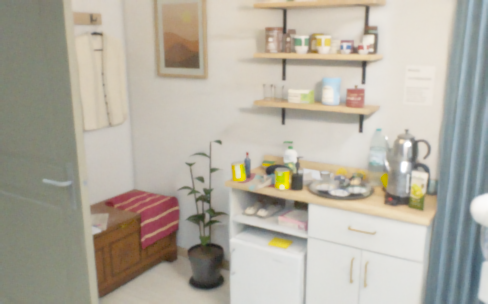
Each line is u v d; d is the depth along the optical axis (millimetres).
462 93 2026
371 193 2401
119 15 3422
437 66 2388
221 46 3054
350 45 2473
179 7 3154
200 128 3286
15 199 2379
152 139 3553
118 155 3581
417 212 2188
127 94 3583
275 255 2544
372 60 2556
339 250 2382
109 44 3297
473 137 2066
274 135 2980
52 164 2160
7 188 2405
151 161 3607
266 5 2599
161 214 3319
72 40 1944
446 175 2219
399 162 2266
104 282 2962
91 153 3357
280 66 2858
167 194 3588
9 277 2572
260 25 2873
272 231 2811
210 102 3194
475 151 2130
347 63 2633
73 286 2263
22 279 2504
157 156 3562
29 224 2358
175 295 3073
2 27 2141
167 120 3434
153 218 3248
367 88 2602
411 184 2209
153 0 3274
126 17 3439
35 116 2147
